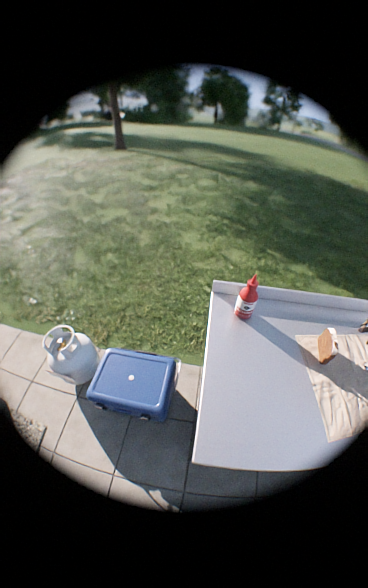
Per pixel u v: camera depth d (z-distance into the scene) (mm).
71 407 1233
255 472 1002
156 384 1048
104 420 1194
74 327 1690
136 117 37519
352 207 4296
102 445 1086
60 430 1119
